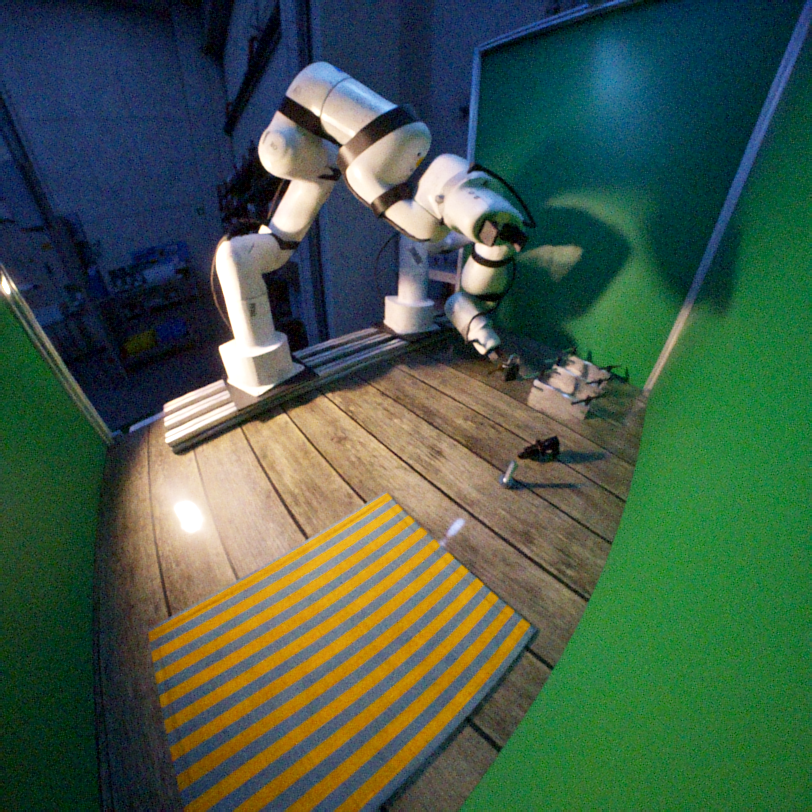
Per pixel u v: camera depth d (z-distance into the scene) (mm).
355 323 1574
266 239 398
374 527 313
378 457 410
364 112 208
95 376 2090
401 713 157
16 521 137
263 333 451
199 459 382
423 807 103
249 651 185
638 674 92
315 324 1677
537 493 357
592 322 663
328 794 105
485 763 125
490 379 608
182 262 4439
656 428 371
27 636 100
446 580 261
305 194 374
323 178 333
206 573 243
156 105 2646
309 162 274
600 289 604
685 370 331
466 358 690
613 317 609
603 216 505
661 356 533
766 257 151
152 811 77
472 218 218
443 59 874
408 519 324
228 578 243
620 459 407
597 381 534
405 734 143
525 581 258
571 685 137
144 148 2937
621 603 165
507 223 226
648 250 465
